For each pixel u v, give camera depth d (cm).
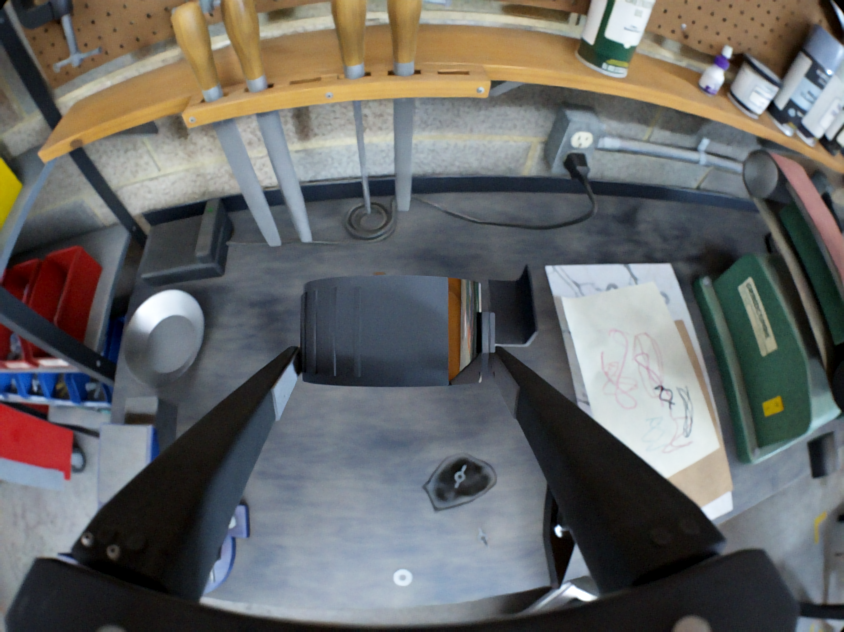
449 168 60.1
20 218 29.5
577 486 7.7
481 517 42.7
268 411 11.3
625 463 7.9
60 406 92.2
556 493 8.8
